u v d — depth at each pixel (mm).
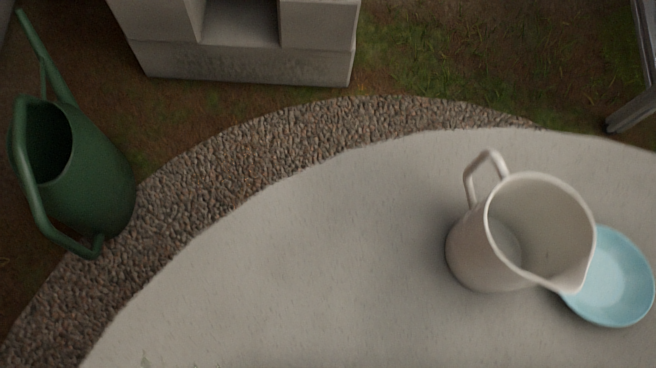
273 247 581
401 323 556
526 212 543
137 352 534
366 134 1335
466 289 573
